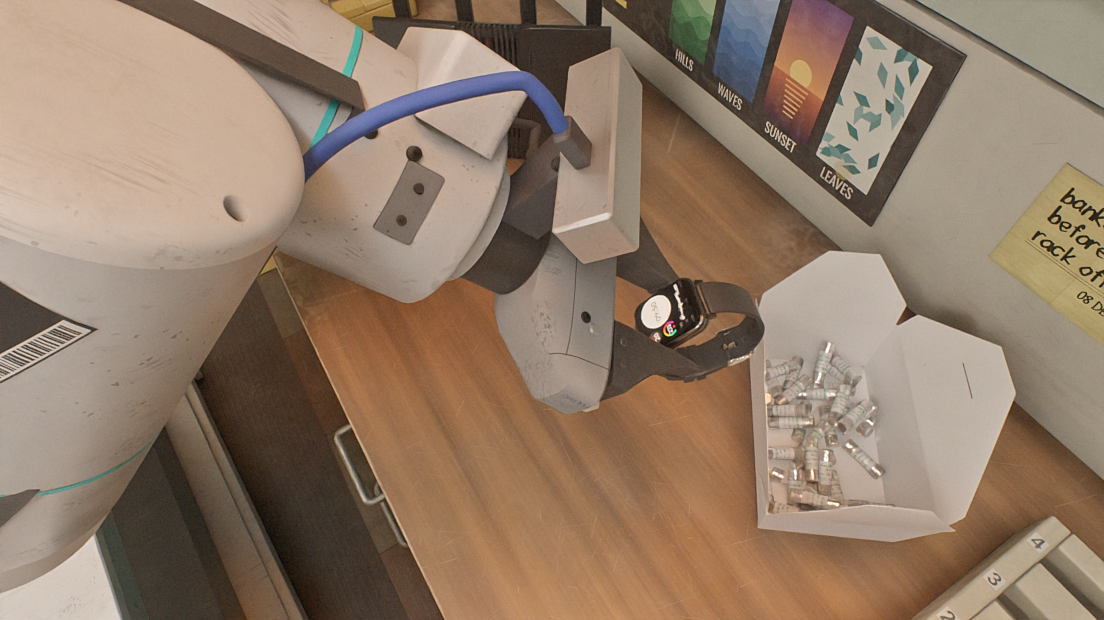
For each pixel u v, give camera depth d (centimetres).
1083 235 48.3
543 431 61.0
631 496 57.2
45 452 17.7
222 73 18.1
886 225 64.7
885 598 51.7
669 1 77.3
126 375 16.7
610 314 32.4
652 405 62.1
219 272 15.7
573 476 58.4
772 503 53.9
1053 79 46.1
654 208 76.2
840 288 56.4
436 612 124.6
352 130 20.3
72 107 13.8
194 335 17.4
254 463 142.6
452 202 25.6
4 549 21.0
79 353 15.2
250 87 18.7
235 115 17.3
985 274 57.3
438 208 25.4
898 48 54.3
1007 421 59.8
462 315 68.7
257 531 120.3
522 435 60.8
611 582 53.3
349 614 124.6
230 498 122.9
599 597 52.6
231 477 126.4
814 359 63.6
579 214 23.6
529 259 30.3
